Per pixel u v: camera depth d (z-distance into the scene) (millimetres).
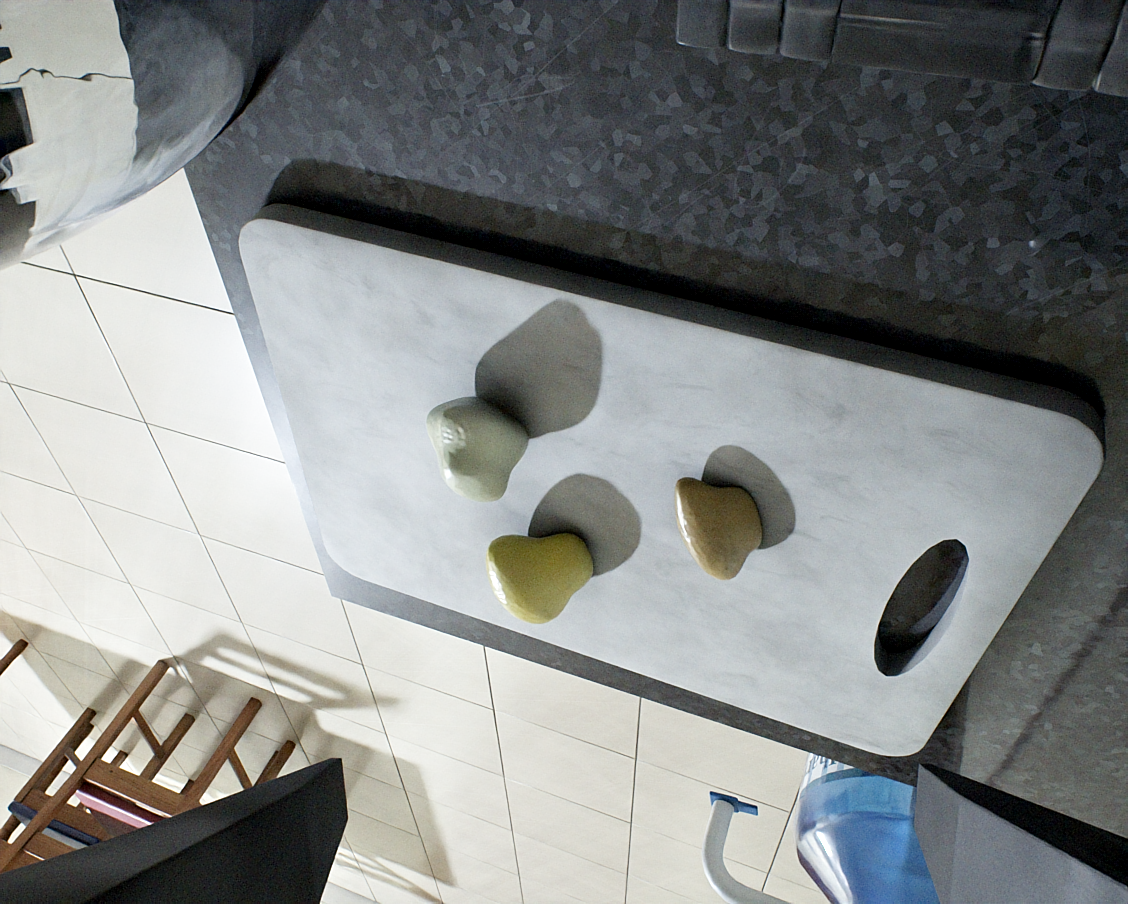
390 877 4047
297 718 3111
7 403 2316
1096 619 310
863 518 302
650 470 323
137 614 2983
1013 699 354
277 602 2545
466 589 423
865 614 334
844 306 263
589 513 352
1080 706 343
